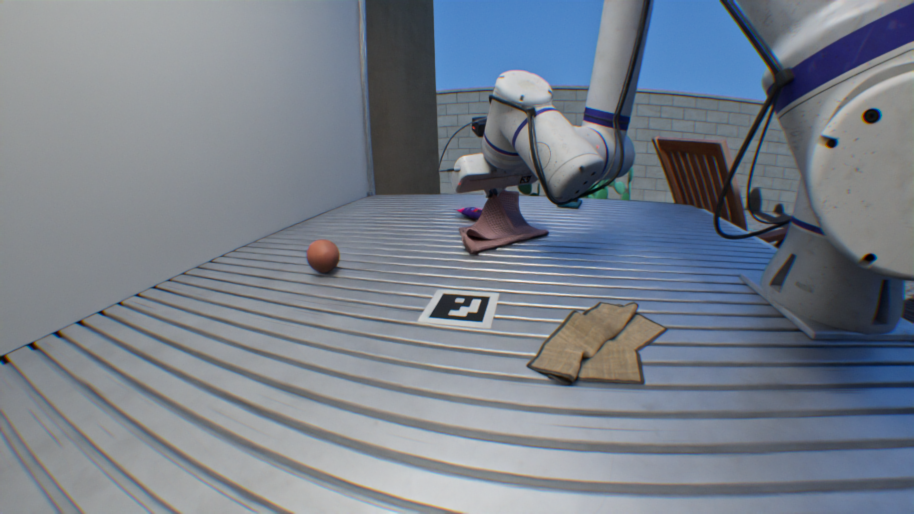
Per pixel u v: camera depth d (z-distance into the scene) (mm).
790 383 234
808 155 208
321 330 377
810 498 136
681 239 675
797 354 269
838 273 284
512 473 198
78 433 194
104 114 375
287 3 736
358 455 212
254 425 228
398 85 1794
